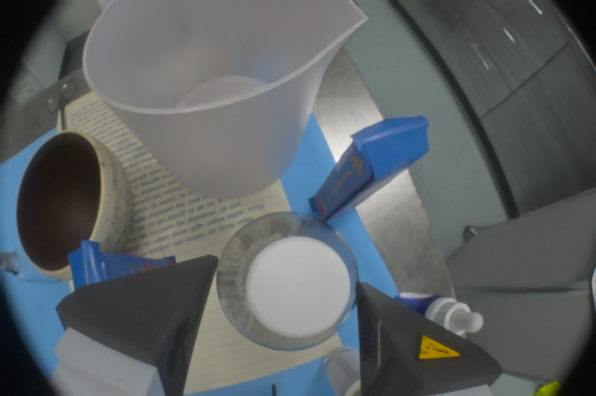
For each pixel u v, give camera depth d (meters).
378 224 0.227
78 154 0.157
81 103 0.218
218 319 0.192
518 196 1.137
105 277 0.091
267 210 0.217
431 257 0.226
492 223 1.254
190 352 0.068
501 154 1.181
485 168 1.328
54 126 0.208
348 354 0.175
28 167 0.118
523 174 1.070
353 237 0.221
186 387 0.173
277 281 0.077
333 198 0.177
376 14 1.518
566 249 0.451
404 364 0.055
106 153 0.135
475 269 0.793
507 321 0.576
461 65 1.220
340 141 0.240
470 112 1.375
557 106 0.756
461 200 1.257
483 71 1.096
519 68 0.878
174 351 0.051
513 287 0.521
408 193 0.237
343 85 0.256
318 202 0.210
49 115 0.210
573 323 0.341
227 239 0.208
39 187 0.136
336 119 0.245
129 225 0.153
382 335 0.071
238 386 0.181
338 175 0.152
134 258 0.125
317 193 0.203
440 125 1.348
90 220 0.180
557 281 0.393
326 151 0.236
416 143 0.121
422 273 0.221
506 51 0.904
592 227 0.406
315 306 0.076
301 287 0.077
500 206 1.287
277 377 0.187
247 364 0.186
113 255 0.104
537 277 0.473
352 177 0.137
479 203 1.269
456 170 1.294
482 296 0.650
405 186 0.238
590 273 0.291
